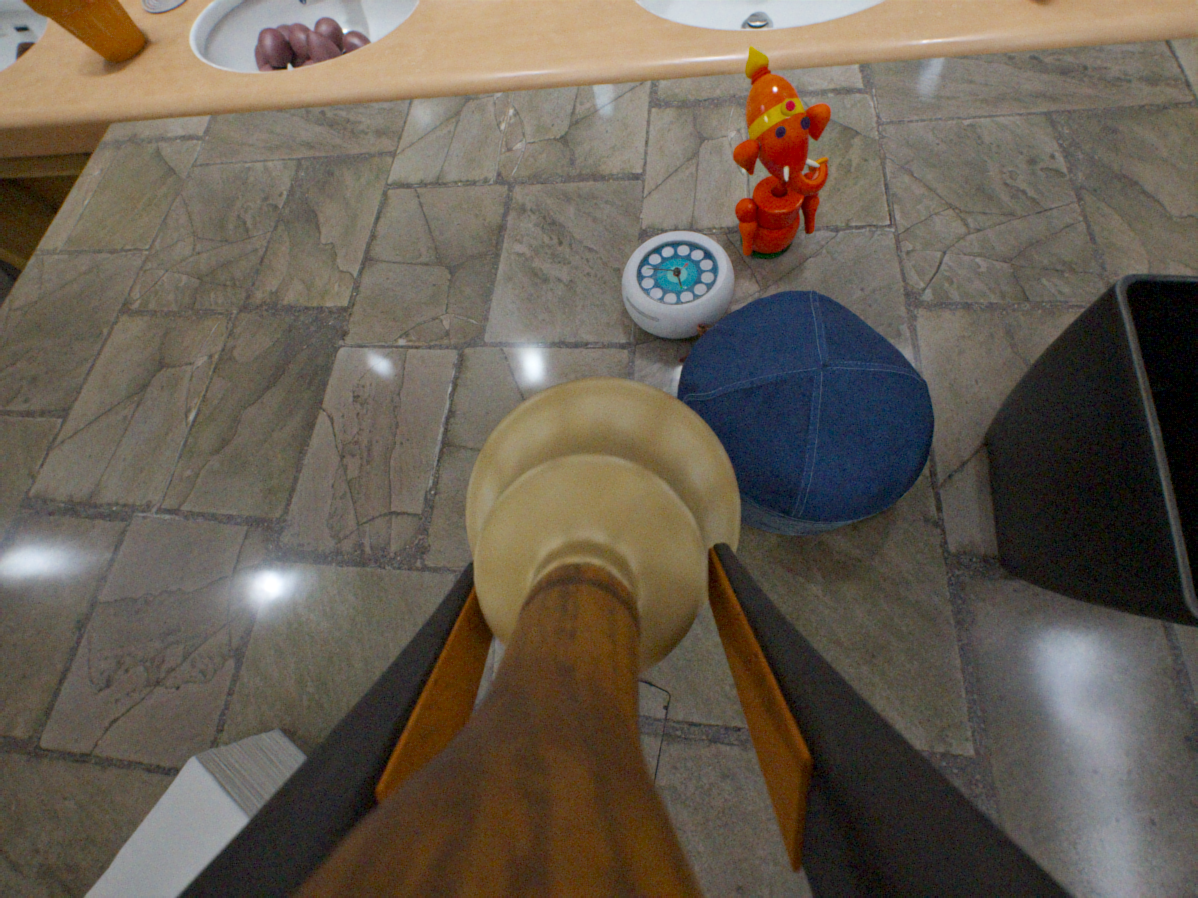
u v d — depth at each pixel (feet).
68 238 2.066
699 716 1.145
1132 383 0.773
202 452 1.591
